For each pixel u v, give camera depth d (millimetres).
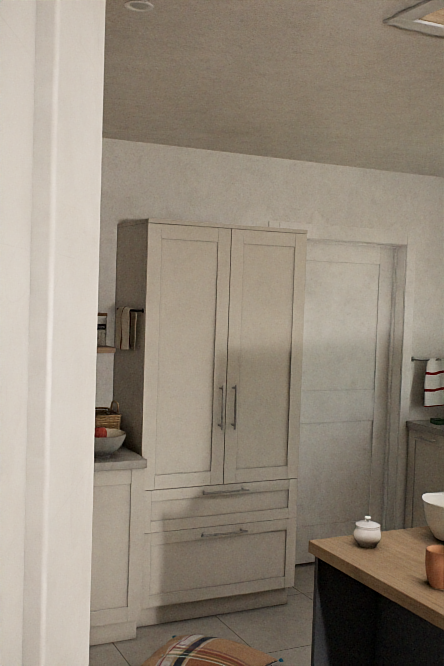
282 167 4769
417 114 3505
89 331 365
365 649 2714
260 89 3163
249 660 3514
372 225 5070
